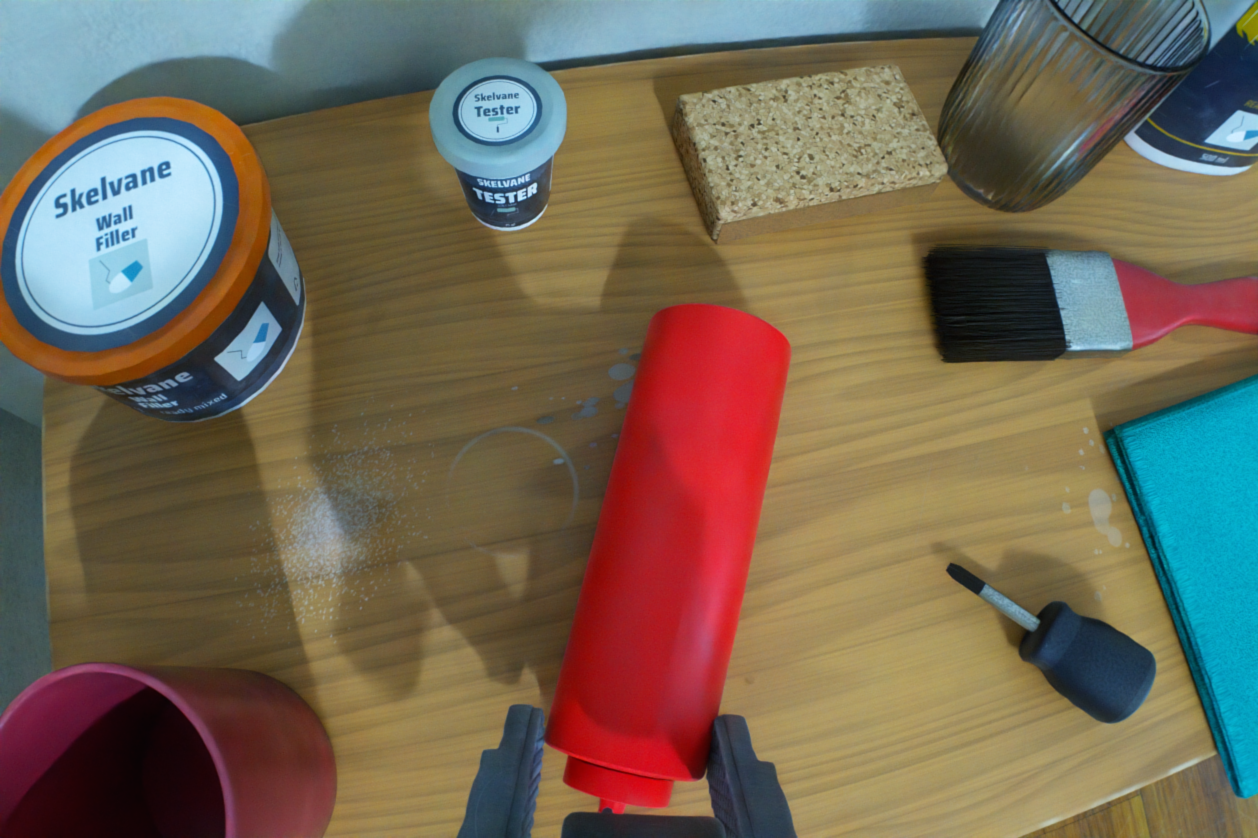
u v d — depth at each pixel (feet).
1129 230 1.246
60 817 0.698
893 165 1.119
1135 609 1.060
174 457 1.008
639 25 1.261
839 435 1.095
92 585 0.949
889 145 1.129
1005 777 0.980
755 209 1.092
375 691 0.950
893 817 0.956
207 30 1.037
